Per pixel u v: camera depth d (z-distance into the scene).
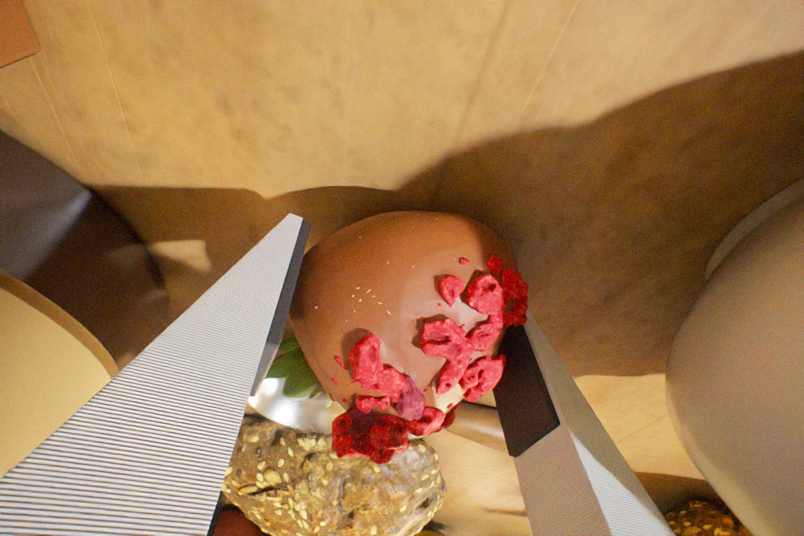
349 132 0.078
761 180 0.077
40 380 0.079
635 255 0.093
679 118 0.070
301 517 0.172
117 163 0.088
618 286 0.101
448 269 0.067
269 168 0.085
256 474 0.175
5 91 0.079
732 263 0.070
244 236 0.101
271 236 0.068
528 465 0.073
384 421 0.071
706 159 0.075
